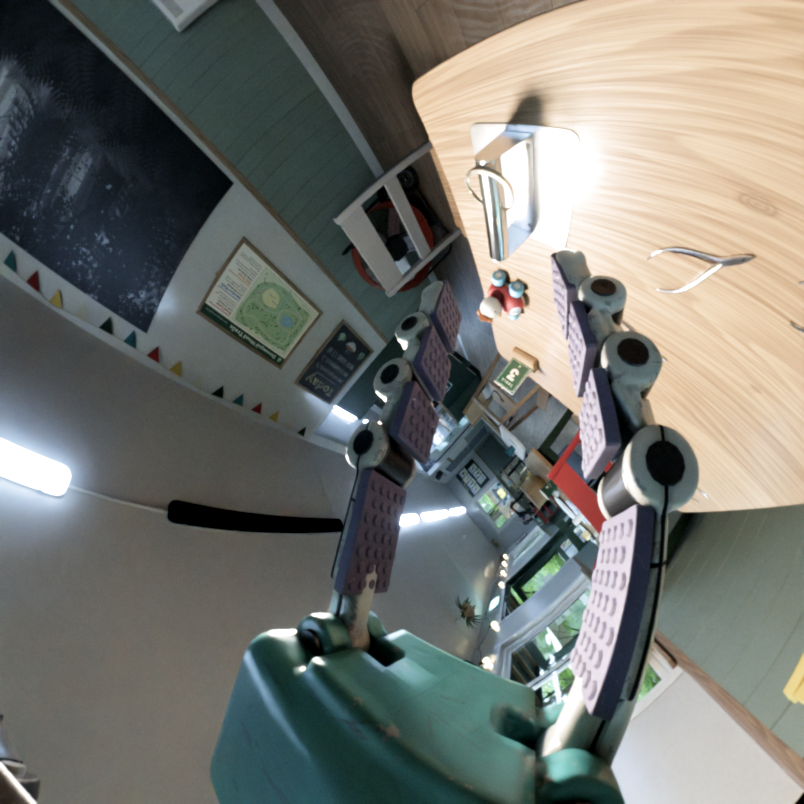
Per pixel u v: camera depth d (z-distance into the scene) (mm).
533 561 2978
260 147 945
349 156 1270
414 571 2283
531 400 2591
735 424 94
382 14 371
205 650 500
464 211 341
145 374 1138
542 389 1471
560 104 101
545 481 1436
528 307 400
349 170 1338
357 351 2376
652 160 73
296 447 2399
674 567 494
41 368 391
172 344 1264
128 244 748
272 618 867
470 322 2577
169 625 458
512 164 194
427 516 3755
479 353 3105
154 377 1210
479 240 375
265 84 707
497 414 4895
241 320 1528
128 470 712
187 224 946
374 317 2268
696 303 103
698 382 134
